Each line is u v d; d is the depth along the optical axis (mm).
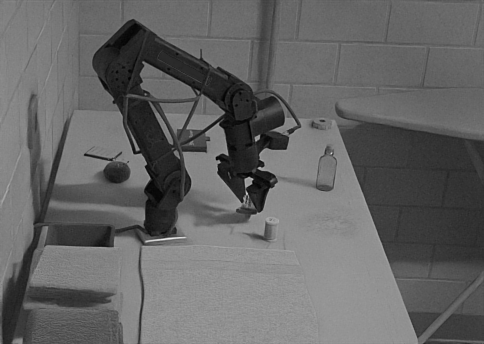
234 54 2918
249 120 1935
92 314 1581
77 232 1944
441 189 3082
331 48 2893
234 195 2188
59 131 2478
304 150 2421
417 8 2826
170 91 2981
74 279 1633
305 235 2028
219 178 2266
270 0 2838
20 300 1894
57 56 2366
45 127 2186
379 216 3136
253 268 1893
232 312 1753
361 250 1976
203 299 1790
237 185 2068
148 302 1779
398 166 3055
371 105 2710
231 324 1718
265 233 1996
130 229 1999
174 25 2887
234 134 1947
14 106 1712
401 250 3188
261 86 2959
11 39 1645
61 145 2543
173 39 2907
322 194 2202
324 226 2065
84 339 1511
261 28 2877
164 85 2974
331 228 2057
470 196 3087
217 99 1893
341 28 2864
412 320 3307
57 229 1943
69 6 2595
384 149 3030
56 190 2193
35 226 2037
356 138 3019
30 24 1867
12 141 1705
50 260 1687
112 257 1699
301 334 1696
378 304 1796
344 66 2916
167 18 2879
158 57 1810
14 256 1788
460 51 2877
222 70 1907
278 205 2148
